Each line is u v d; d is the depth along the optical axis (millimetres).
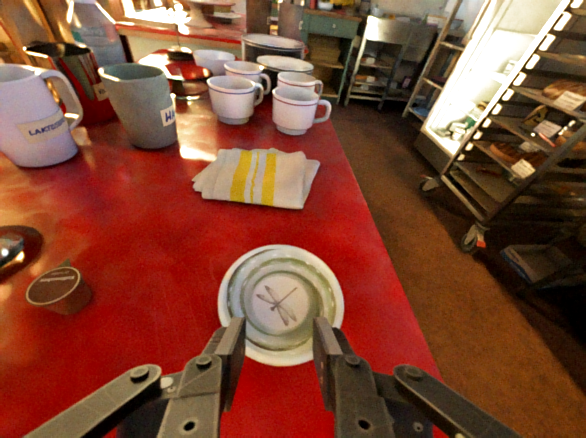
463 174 1478
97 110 356
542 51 1027
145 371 72
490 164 1455
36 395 136
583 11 873
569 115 1166
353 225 271
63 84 297
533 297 1148
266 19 799
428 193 1622
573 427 783
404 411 70
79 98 333
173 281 196
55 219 226
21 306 168
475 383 843
